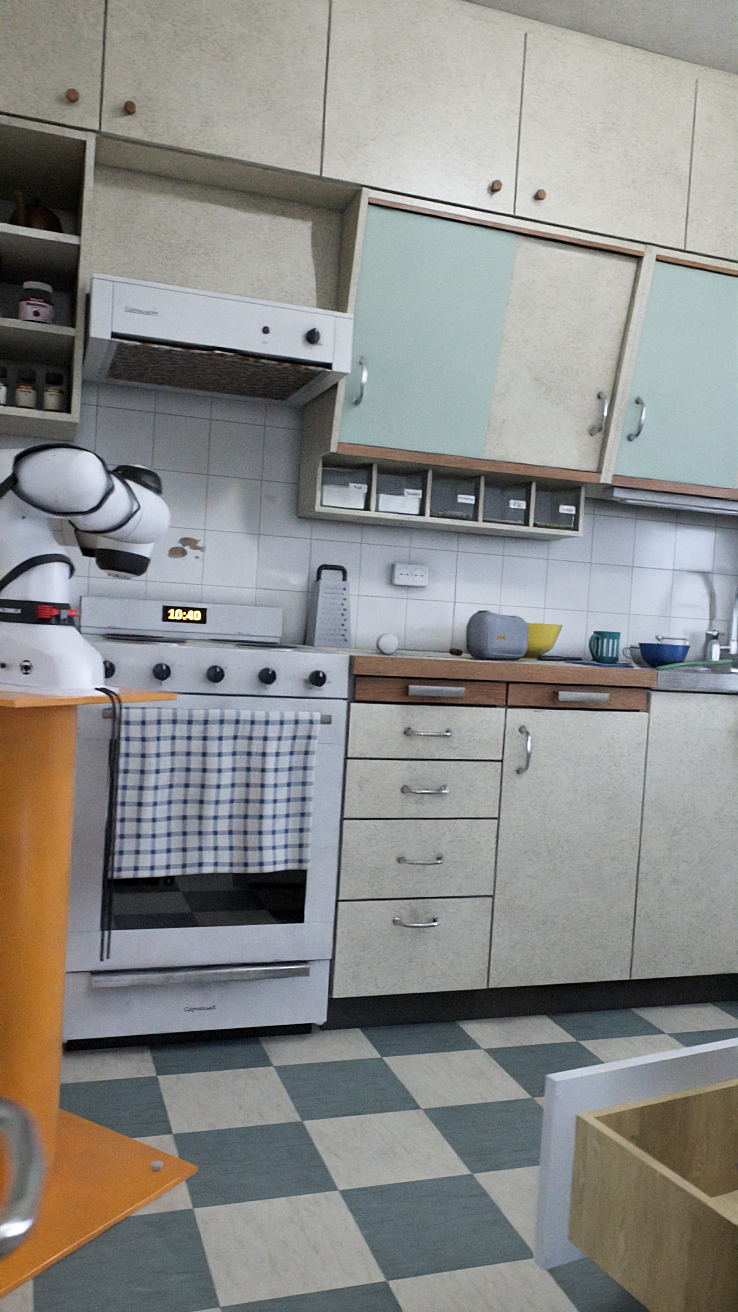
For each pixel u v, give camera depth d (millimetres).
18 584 1631
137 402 2749
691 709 2653
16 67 2186
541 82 2568
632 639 3275
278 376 2529
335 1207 1725
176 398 2781
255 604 2883
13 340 2432
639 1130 1446
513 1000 2619
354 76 2418
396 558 3007
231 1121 1995
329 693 2336
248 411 2844
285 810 2251
